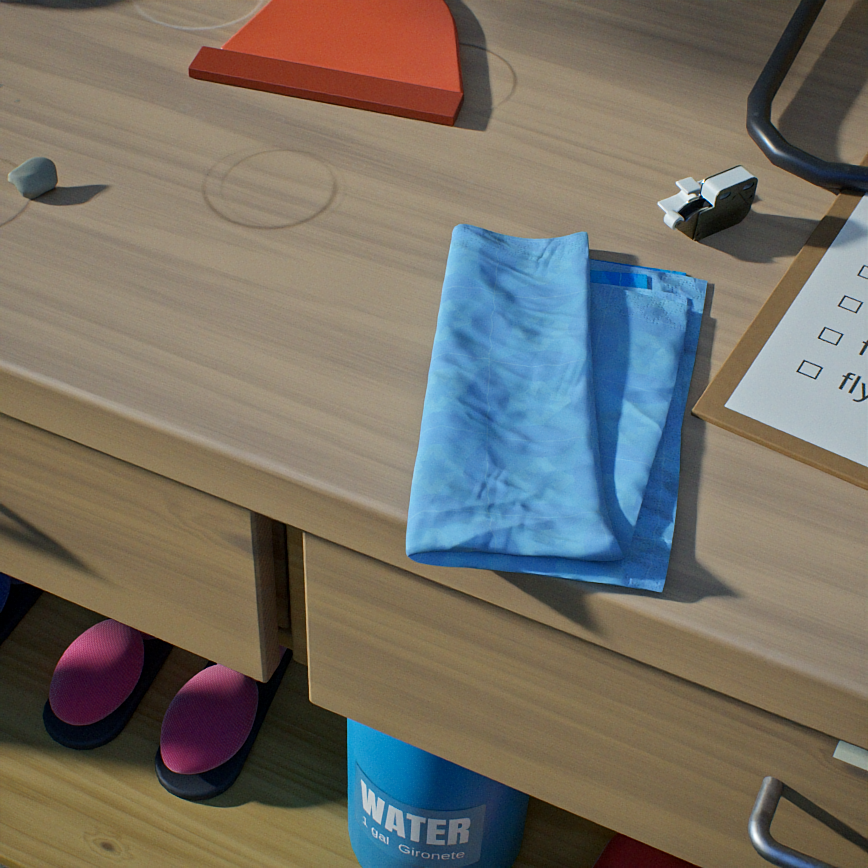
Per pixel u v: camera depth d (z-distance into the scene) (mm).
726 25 971
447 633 775
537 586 680
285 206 835
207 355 755
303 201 838
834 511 700
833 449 720
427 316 779
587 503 681
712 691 713
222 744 1337
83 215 824
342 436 721
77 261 799
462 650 779
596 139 885
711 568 676
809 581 673
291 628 882
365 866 1296
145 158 859
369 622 798
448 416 711
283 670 1432
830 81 933
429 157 868
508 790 1186
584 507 679
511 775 839
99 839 1320
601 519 670
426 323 776
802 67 942
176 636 895
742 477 712
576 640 732
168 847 1317
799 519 696
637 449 711
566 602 679
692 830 798
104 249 806
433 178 856
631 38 957
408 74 909
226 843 1321
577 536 661
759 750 728
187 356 754
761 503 702
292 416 729
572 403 725
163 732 1344
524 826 1320
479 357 742
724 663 660
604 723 768
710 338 775
